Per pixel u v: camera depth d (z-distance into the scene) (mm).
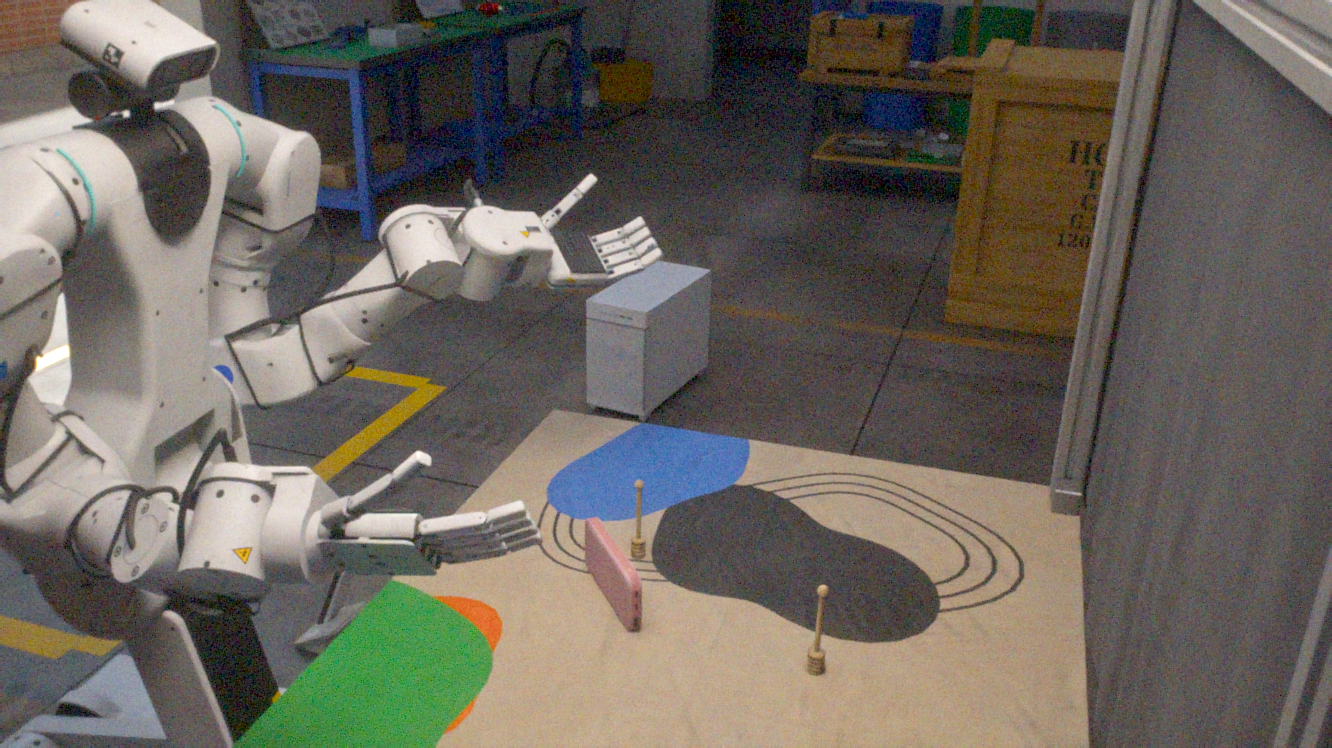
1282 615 579
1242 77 933
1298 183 678
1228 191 900
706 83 8566
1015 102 4050
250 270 1435
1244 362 762
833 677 1278
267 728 1183
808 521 1587
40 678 2366
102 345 1221
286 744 1162
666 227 5500
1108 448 1475
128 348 1214
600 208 5787
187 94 4917
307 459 3266
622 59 8607
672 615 1379
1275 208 752
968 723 1213
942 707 1236
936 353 4104
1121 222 1490
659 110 8236
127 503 1032
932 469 1736
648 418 3561
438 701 1227
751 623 1367
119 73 1092
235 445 1401
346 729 1184
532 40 7730
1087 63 4280
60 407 1201
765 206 5891
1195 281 1007
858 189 6256
